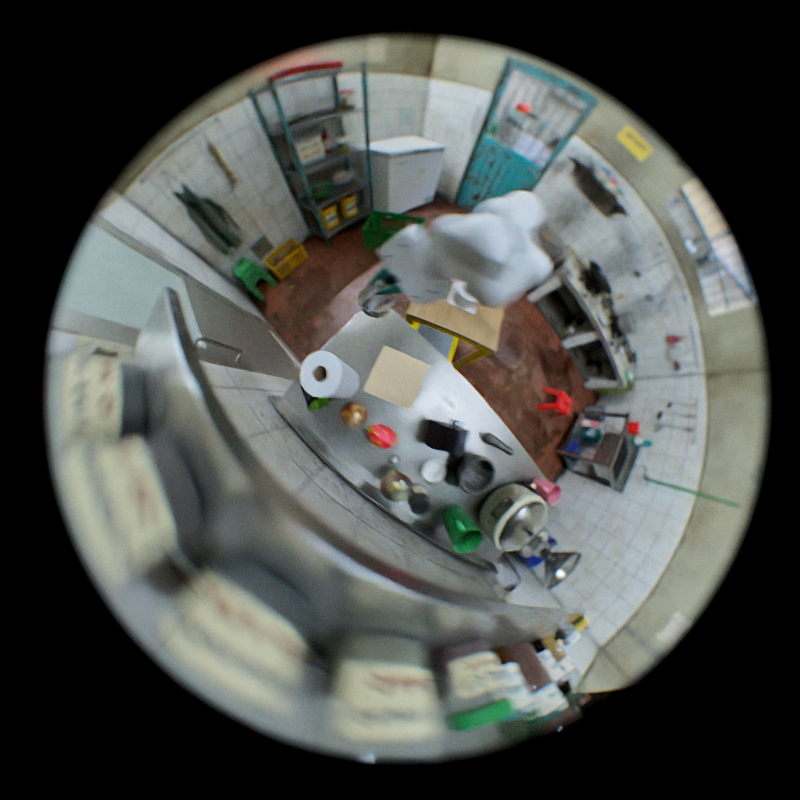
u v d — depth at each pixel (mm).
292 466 406
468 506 683
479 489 590
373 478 647
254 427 378
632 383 1147
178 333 66
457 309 662
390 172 808
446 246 146
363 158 705
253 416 403
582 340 1336
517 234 142
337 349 638
